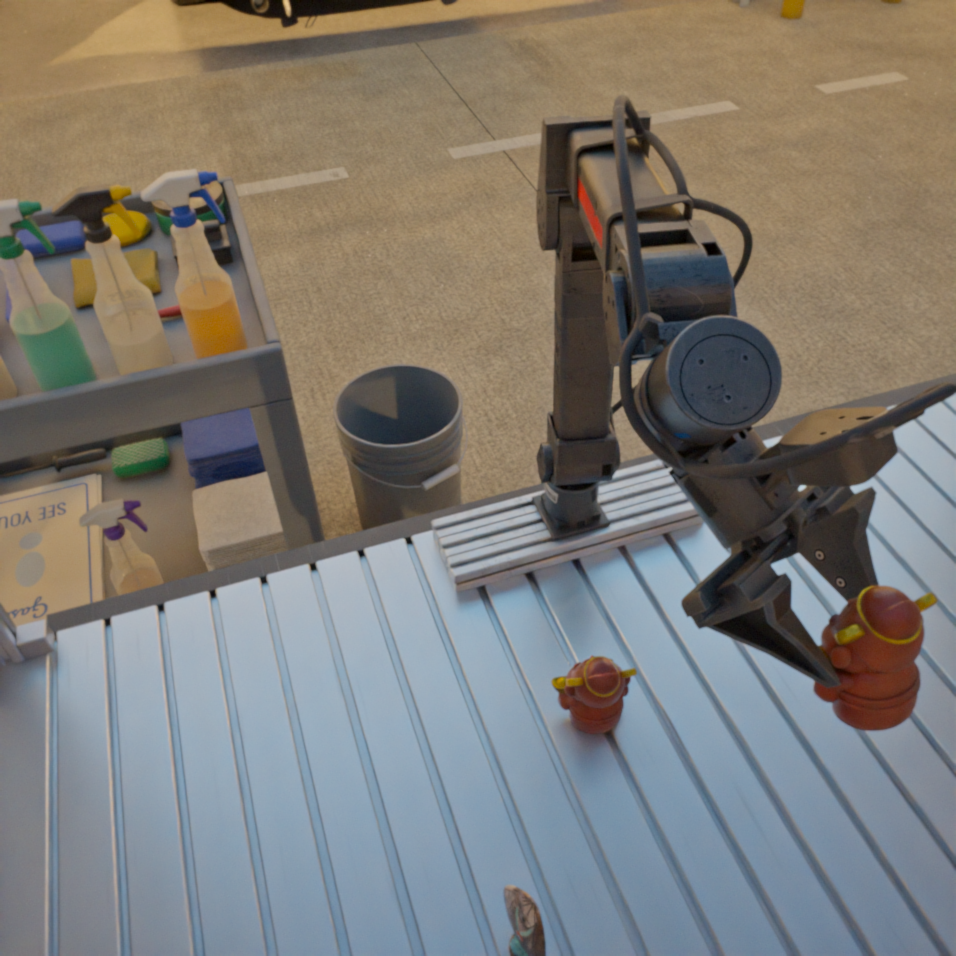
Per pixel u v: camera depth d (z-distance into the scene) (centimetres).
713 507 53.0
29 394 134.8
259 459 204.2
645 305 50.6
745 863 78.5
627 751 85.6
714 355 46.7
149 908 76.5
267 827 81.3
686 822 80.5
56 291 162.2
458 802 82.5
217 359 139.6
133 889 77.7
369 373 213.5
